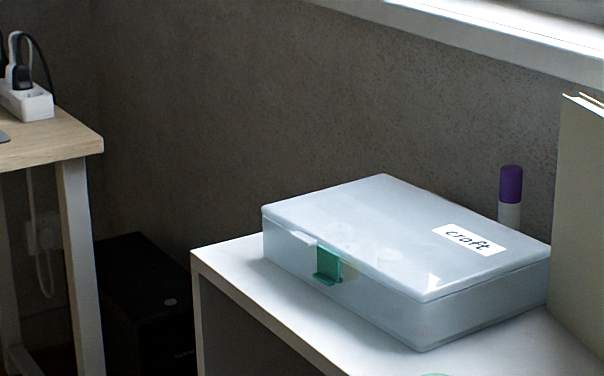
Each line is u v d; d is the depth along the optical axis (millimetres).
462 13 1241
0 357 2447
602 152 899
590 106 930
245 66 1740
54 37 2297
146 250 2129
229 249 1182
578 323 974
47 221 2378
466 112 1270
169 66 2008
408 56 1348
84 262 1758
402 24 1304
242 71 1753
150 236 2285
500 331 995
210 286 1188
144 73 2123
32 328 2469
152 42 2055
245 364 1249
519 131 1196
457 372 927
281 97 1657
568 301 989
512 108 1198
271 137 1713
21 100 1733
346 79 1484
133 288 1968
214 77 1849
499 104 1216
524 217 1219
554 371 925
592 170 919
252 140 1773
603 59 1033
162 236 2223
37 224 2367
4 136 1666
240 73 1760
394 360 948
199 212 2028
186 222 2094
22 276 2427
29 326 2463
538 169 1181
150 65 2087
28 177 2166
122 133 2302
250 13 1687
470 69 1247
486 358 949
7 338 2332
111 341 1976
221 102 1845
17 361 2286
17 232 2388
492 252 1016
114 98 2301
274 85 1668
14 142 1649
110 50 2262
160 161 2146
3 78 1864
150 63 2085
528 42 1118
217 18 1792
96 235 2499
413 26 1286
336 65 1499
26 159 1606
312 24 1532
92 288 1781
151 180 2211
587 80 1056
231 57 1777
